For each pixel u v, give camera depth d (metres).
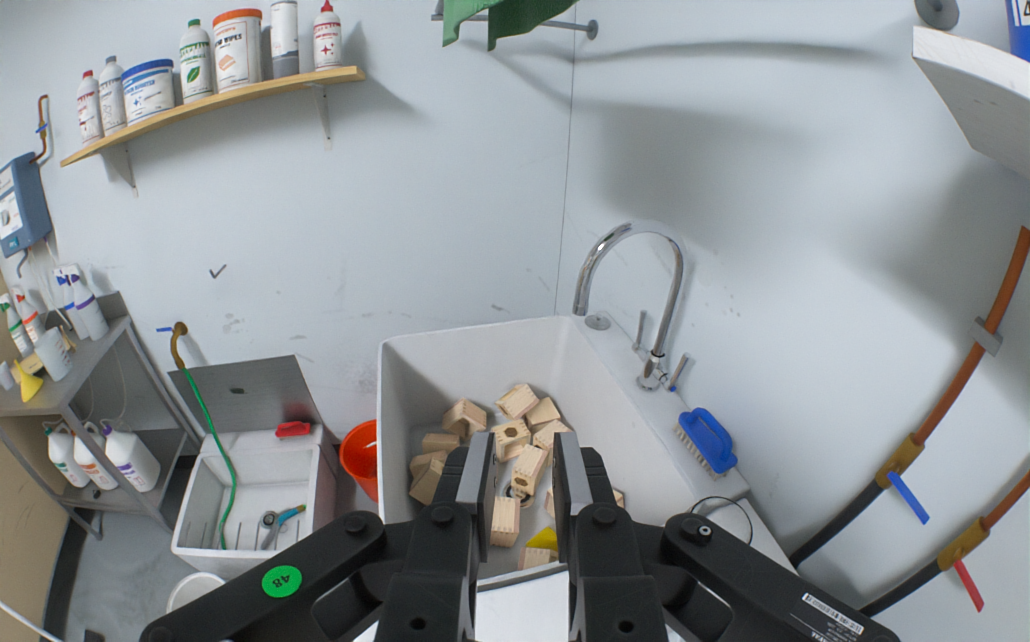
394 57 0.792
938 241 0.203
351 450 1.363
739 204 0.494
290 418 1.350
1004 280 0.118
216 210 0.863
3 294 0.508
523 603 0.326
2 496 0.375
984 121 0.065
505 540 0.709
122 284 0.848
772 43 0.336
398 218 1.052
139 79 0.461
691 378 0.675
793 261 0.415
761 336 0.492
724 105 0.467
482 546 0.083
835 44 0.246
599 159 0.895
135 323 0.934
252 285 1.025
